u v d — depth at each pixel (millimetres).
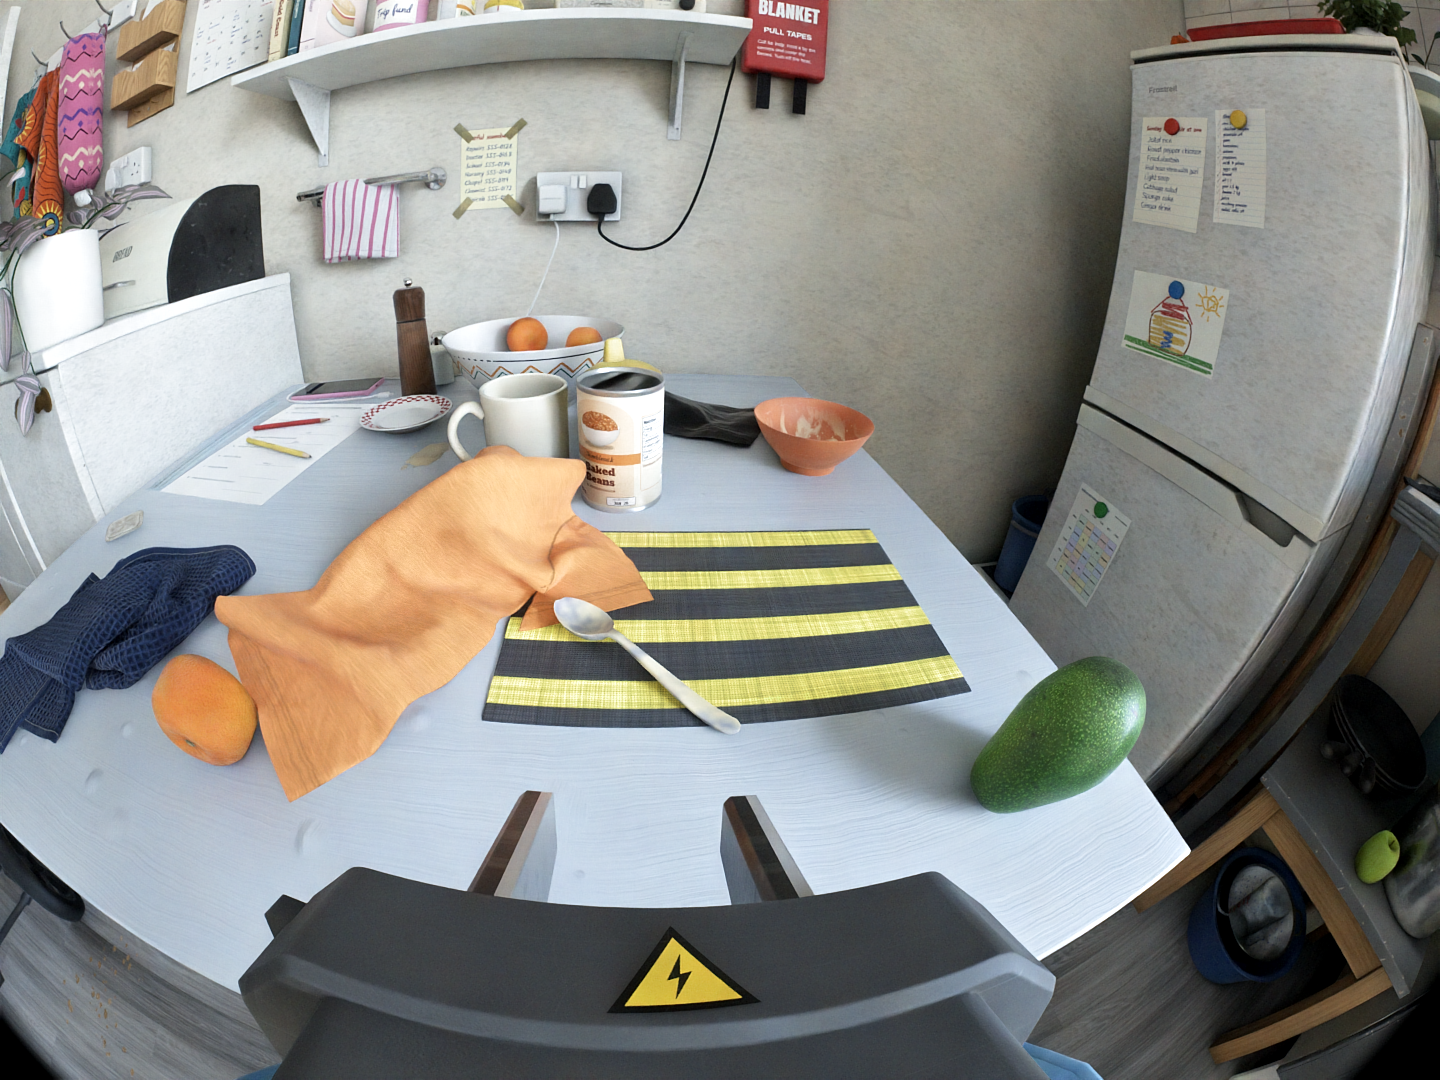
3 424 214
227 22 442
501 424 405
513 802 188
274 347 710
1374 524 369
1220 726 625
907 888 54
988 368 1046
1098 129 800
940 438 1110
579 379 413
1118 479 736
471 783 193
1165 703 565
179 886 86
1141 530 676
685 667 277
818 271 906
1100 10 649
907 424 1081
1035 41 703
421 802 177
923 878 55
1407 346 236
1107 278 978
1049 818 175
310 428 550
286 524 357
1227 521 496
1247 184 382
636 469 414
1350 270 247
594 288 866
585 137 742
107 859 70
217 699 147
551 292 857
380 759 192
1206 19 556
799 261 893
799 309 935
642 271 865
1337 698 334
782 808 198
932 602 338
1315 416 339
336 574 285
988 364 1042
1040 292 977
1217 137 407
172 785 128
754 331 943
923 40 707
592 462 412
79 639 144
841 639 302
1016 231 906
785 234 867
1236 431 482
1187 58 398
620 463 407
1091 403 813
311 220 705
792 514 444
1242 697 573
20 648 111
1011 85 754
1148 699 605
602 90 708
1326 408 320
